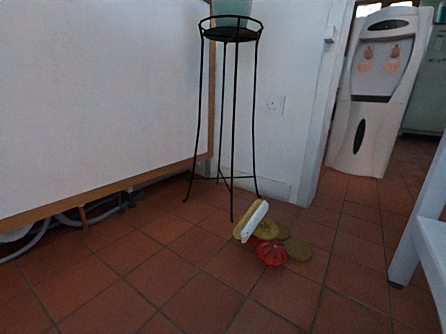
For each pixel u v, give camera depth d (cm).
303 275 59.7
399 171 151.9
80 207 69.0
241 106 102.0
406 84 114.8
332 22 71.9
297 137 90.6
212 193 106.9
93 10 56.2
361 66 124.2
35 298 49.8
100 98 62.8
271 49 87.1
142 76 72.7
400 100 118.0
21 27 45.6
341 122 140.8
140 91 73.4
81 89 58.1
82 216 70.2
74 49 54.7
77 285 53.6
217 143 116.4
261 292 53.9
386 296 53.9
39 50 49.0
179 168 98.6
